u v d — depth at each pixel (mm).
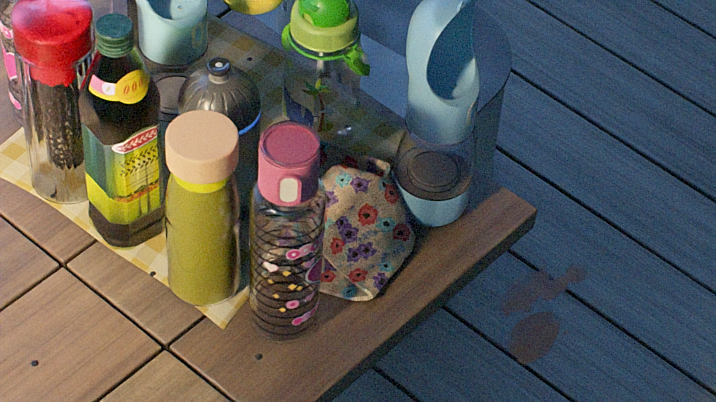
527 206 1751
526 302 2612
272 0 1696
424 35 1554
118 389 1588
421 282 1683
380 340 1637
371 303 1664
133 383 1593
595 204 2741
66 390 1585
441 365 2533
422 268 1694
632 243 2695
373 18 2548
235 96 1603
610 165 2794
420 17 1559
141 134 1585
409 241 1694
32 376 1593
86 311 1642
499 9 3009
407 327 1662
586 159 2800
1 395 1578
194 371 1613
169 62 1687
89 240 1696
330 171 1696
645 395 2518
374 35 2525
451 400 2496
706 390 2530
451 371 2527
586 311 2608
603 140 2828
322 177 1700
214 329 1636
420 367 2529
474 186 1764
